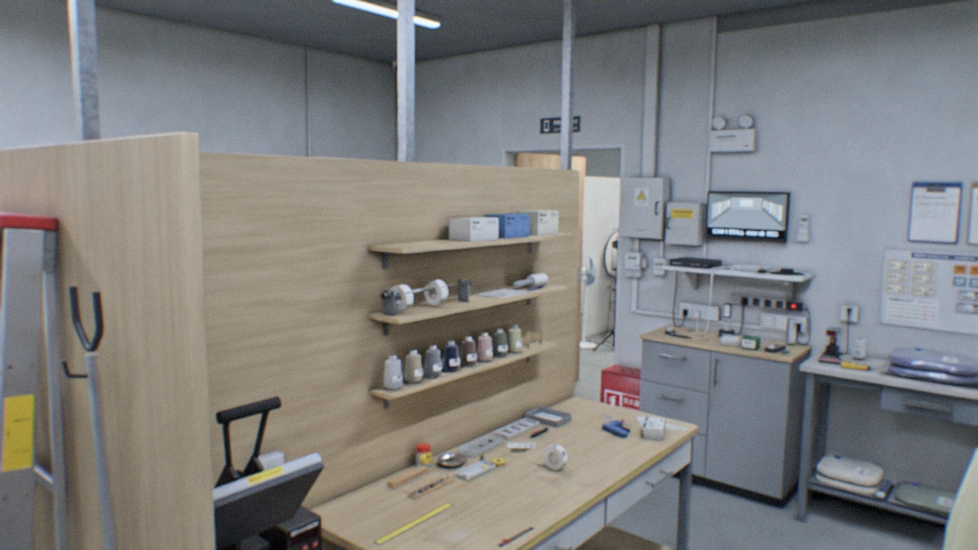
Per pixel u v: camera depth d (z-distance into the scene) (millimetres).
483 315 2756
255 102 5020
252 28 4722
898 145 3690
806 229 4002
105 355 1401
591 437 2788
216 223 1831
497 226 2543
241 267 1900
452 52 5506
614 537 3109
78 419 1529
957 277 3559
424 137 5923
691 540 3532
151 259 1233
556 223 2859
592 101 4854
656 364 4253
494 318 2814
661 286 4640
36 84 3922
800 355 3853
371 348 2301
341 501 2197
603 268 8487
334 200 2131
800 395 3967
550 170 3043
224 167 1836
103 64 4193
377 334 2317
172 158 1152
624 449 2663
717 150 4268
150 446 1303
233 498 1457
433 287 2398
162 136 1168
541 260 3046
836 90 3859
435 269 2514
